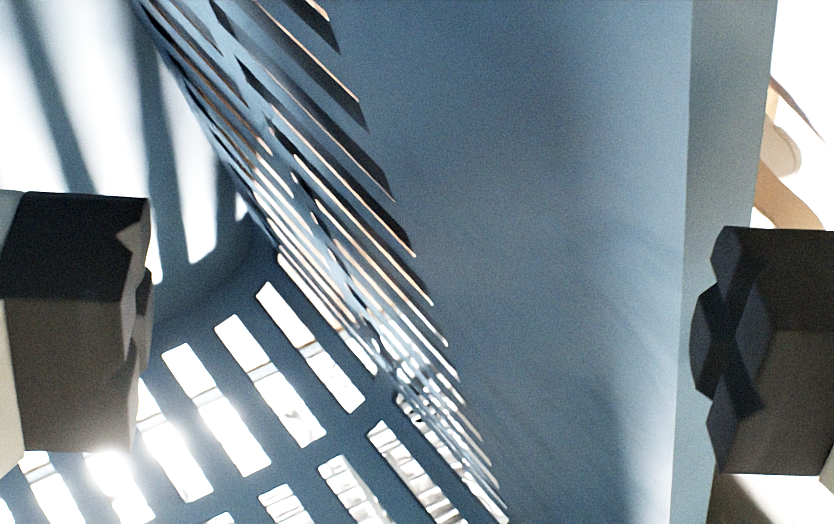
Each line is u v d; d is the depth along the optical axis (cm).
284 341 48.5
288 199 35.5
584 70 12.1
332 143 24.8
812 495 85.9
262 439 48.1
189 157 42.7
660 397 17.5
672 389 16.7
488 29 13.5
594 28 11.2
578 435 23.9
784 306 10.5
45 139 38.9
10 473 48.3
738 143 11.6
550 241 16.9
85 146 40.0
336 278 38.3
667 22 10.0
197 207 45.2
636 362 17.3
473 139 16.7
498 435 32.3
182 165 42.9
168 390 49.1
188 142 42.1
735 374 11.3
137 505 64.9
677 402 17.0
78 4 35.1
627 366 17.8
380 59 17.8
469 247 21.0
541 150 14.7
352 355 46.7
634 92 11.5
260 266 48.6
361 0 16.7
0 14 34.1
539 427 26.7
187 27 30.2
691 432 18.4
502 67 13.9
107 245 10.4
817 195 61.8
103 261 10.3
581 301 17.6
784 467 11.3
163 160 42.3
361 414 46.9
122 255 10.4
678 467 19.6
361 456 47.0
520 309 21.0
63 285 10.0
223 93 34.3
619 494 24.4
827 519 85.6
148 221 11.3
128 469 48.1
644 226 13.6
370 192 24.9
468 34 14.1
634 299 15.5
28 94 37.0
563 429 24.7
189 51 32.5
